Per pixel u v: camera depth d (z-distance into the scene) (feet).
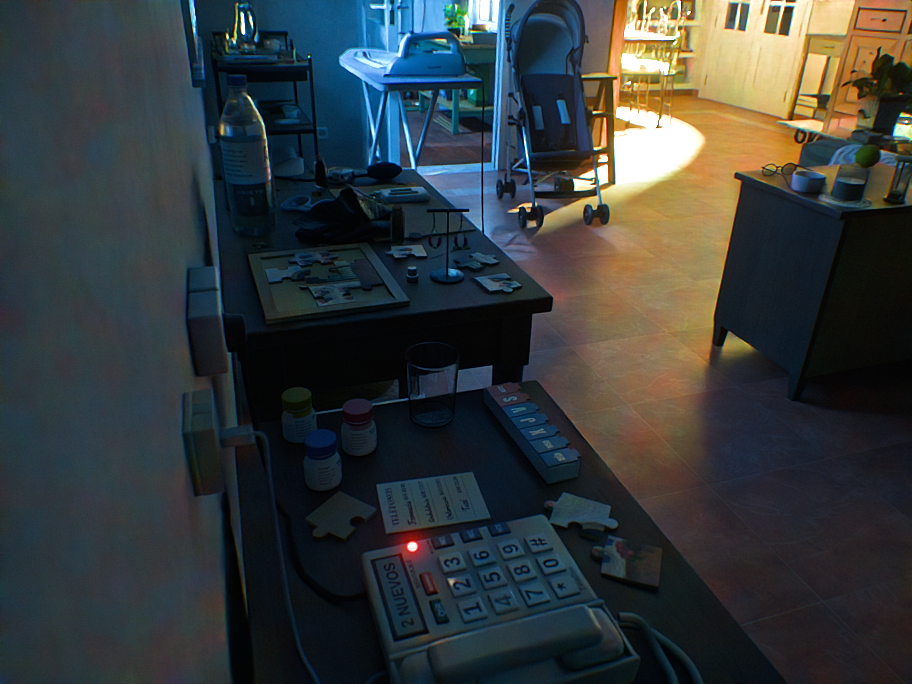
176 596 1.220
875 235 6.470
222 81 13.037
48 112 0.764
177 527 1.353
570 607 1.999
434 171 15.342
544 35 12.695
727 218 12.720
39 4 0.790
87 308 0.826
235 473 4.359
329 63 13.478
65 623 0.583
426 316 3.447
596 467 2.897
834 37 18.680
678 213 12.934
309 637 2.130
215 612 1.879
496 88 14.910
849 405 7.161
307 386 3.564
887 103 12.429
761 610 4.804
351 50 10.464
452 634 2.019
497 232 11.776
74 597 0.618
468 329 3.714
